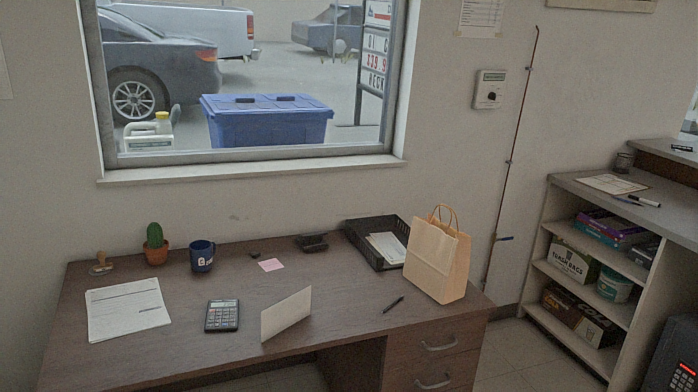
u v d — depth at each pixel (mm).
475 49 2059
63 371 1275
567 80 2318
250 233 1998
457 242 1582
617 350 2503
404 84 2056
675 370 2071
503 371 2438
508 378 2395
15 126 1538
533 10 2092
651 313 2160
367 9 6200
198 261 1724
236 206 1927
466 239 1623
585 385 2392
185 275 1726
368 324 1537
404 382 1686
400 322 1558
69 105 1570
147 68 5746
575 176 2498
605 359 2431
